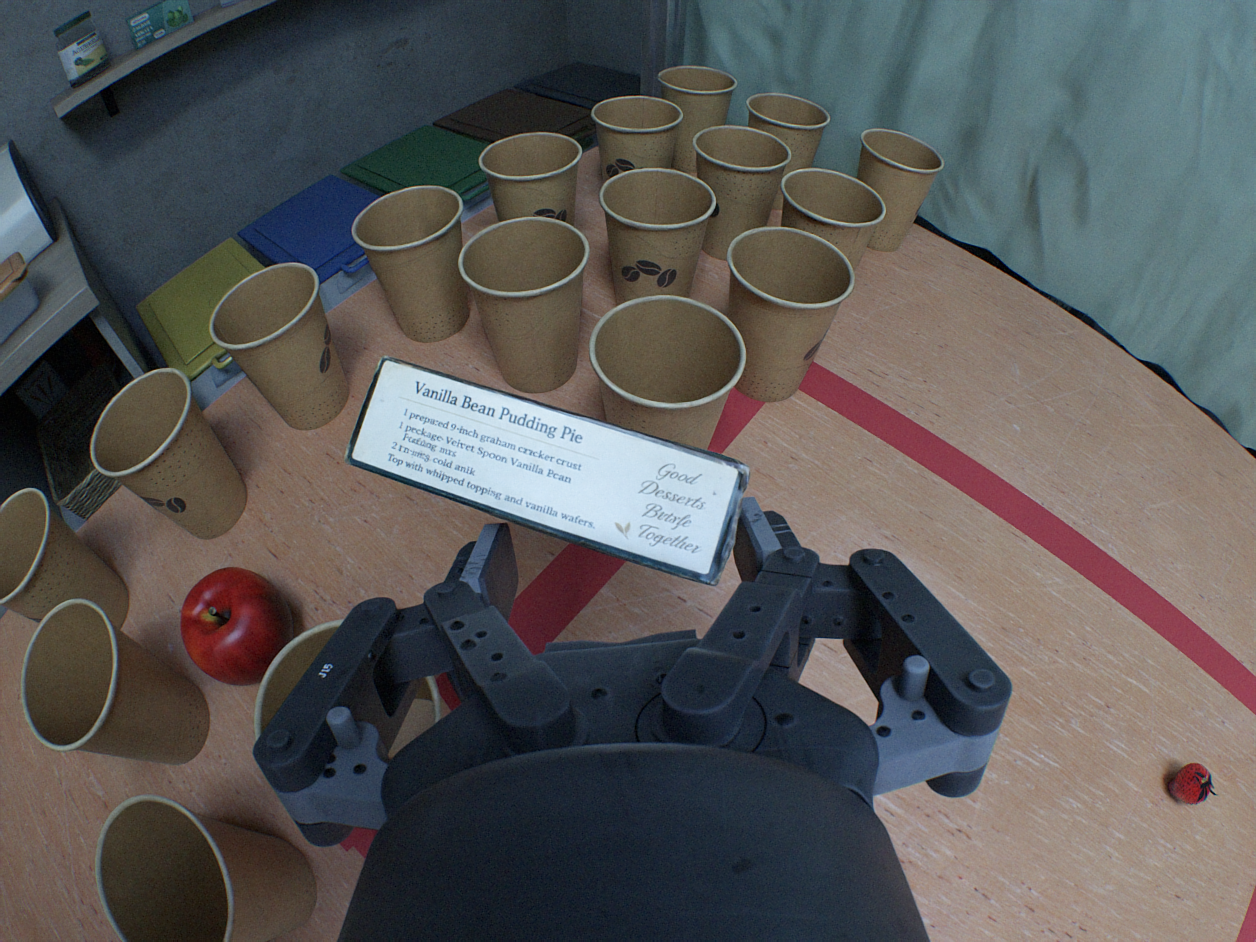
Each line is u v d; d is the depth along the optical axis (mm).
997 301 546
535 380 451
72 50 581
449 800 55
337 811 89
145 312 1029
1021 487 416
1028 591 365
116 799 270
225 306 380
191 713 292
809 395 466
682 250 436
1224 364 421
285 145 1219
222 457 373
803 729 87
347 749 99
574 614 366
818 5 516
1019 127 469
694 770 54
